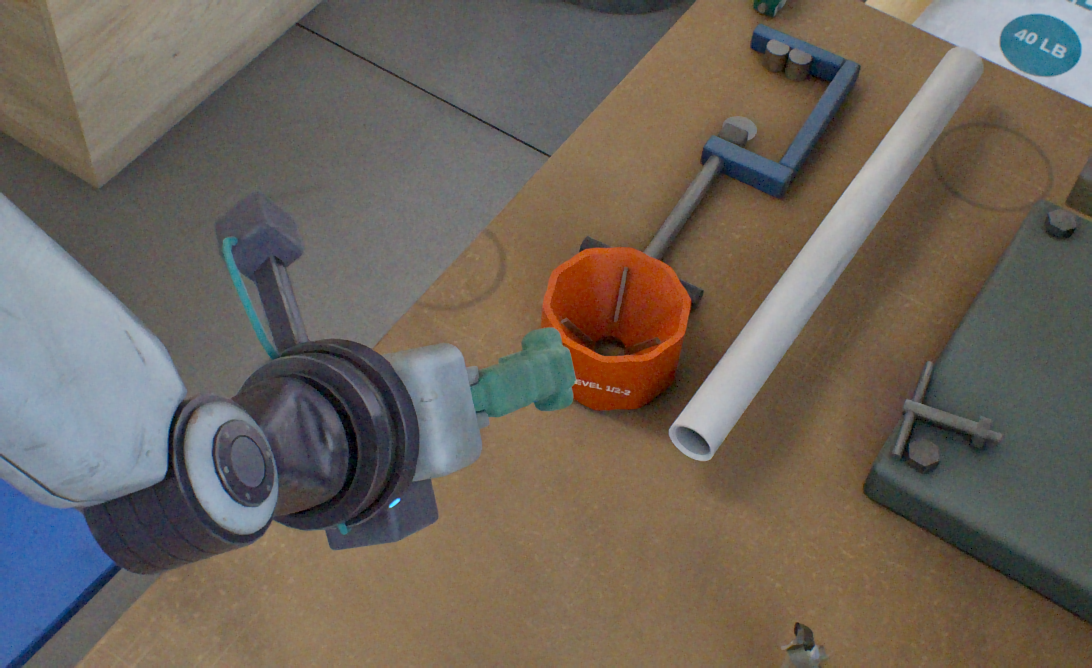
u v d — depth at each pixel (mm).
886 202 859
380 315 2021
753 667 726
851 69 966
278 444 475
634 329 825
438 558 752
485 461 788
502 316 847
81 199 2113
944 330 861
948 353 814
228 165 2169
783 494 787
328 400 508
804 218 907
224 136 2204
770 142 944
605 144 935
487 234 884
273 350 530
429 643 723
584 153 929
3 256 392
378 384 524
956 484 762
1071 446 780
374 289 2047
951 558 770
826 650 734
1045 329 827
